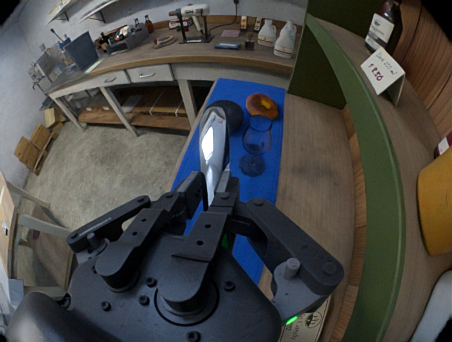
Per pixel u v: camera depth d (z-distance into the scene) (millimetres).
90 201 1353
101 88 976
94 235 65
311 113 460
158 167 1450
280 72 652
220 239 58
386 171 66
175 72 792
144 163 1479
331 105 470
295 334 210
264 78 712
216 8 802
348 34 190
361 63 122
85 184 1437
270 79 707
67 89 979
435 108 76
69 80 838
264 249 78
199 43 720
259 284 289
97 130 1751
